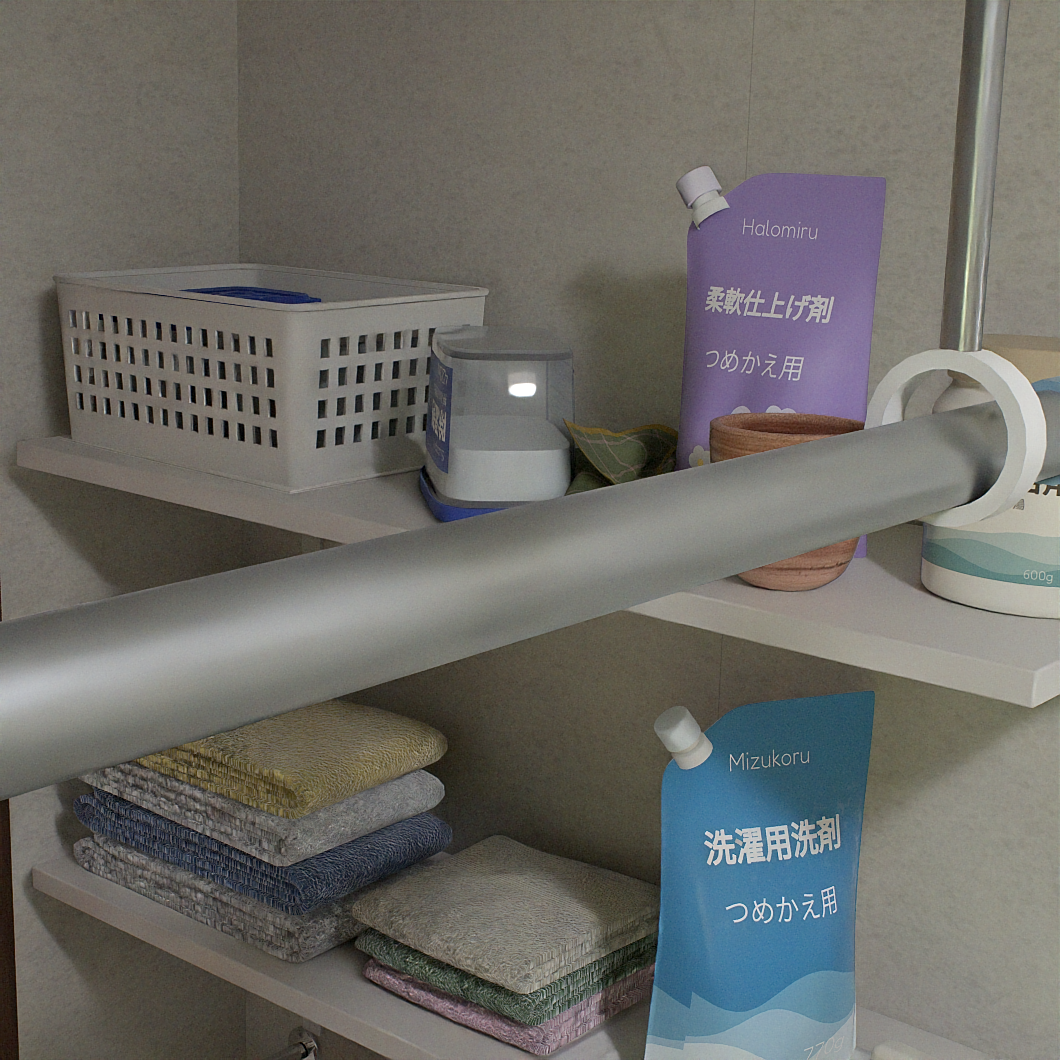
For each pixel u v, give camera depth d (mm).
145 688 322
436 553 385
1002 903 1134
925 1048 1160
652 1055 1095
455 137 1327
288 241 1457
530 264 1300
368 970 1222
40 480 1384
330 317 1168
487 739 1399
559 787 1359
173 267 1387
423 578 378
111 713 316
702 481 461
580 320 1278
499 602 393
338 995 1209
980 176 553
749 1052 1075
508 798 1395
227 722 343
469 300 1267
